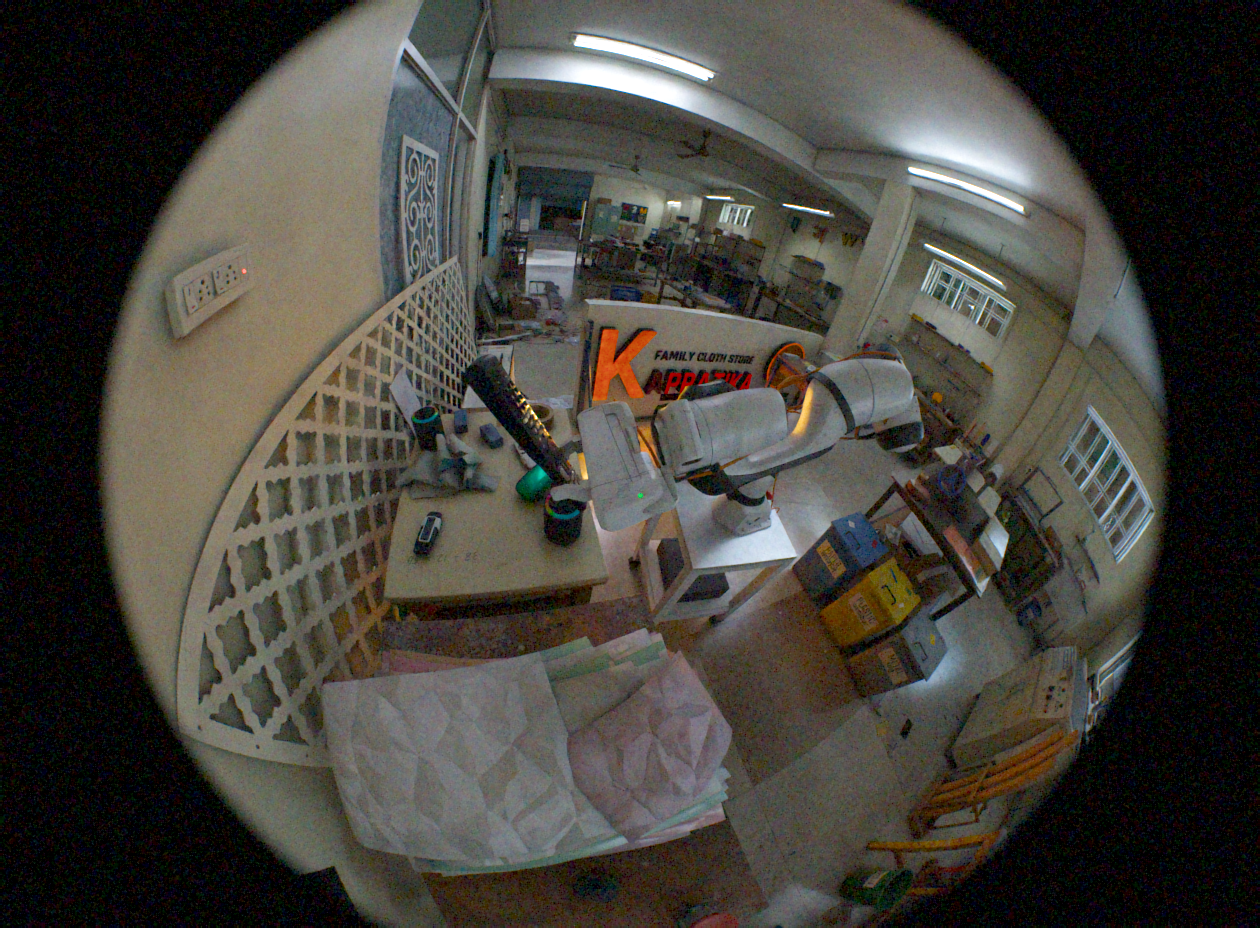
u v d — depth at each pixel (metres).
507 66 0.988
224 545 0.174
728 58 0.908
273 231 0.204
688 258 7.397
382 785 0.160
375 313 0.705
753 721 1.003
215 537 0.158
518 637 0.507
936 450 1.385
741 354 2.417
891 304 3.310
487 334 3.094
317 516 0.431
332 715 0.207
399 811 0.140
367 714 0.226
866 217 2.784
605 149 4.480
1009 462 1.923
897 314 3.259
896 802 0.538
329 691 0.231
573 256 8.859
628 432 0.366
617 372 2.027
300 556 0.387
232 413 0.218
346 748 0.179
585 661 0.378
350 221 0.460
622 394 2.252
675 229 8.675
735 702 1.070
